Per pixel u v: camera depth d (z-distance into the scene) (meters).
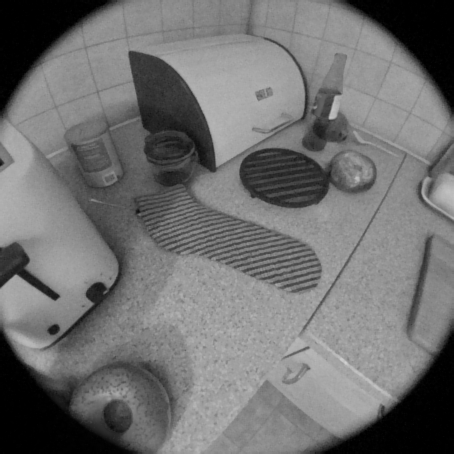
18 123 0.371
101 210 0.368
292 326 0.265
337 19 0.481
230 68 0.422
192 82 0.370
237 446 0.772
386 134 0.575
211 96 0.387
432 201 0.415
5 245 0.139
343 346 0.251
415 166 0.517
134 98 0.539
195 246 0.327
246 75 0.440
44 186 0.157
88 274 0.225
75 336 0.241
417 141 0.525
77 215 0.198
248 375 0.229
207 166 0.444
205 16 0.530
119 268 0.288
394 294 0.295
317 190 0.402
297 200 0.407
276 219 0.375
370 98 0.552
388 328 0.264
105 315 0.260
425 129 0.494
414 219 0.394
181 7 0.469
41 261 0.170
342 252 0.339
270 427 0.824
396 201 0.424
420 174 0.496
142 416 0.171
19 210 0.142
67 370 0.215
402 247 0.350
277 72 0.494
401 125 0.534
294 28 0.572
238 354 0.243
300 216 0.382
